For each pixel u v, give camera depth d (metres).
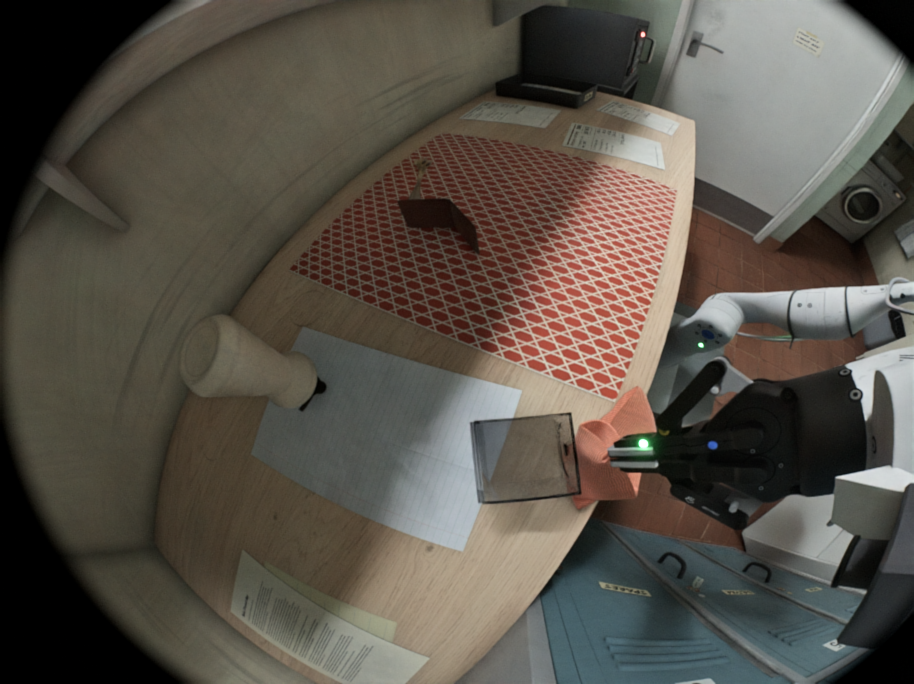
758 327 1.118
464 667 0.166
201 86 0.106
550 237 0.379
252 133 0.226
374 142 0.442
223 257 0.300
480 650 0.181
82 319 0.102
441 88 0.477
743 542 0.753
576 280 0.353
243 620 0.151
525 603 0.213
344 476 0.268
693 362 0.760
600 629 0.186
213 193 0.232
